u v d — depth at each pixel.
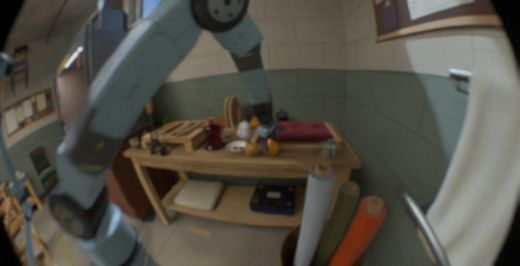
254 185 1.561
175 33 0.180
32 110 0.790
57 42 1.038
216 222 1.291
